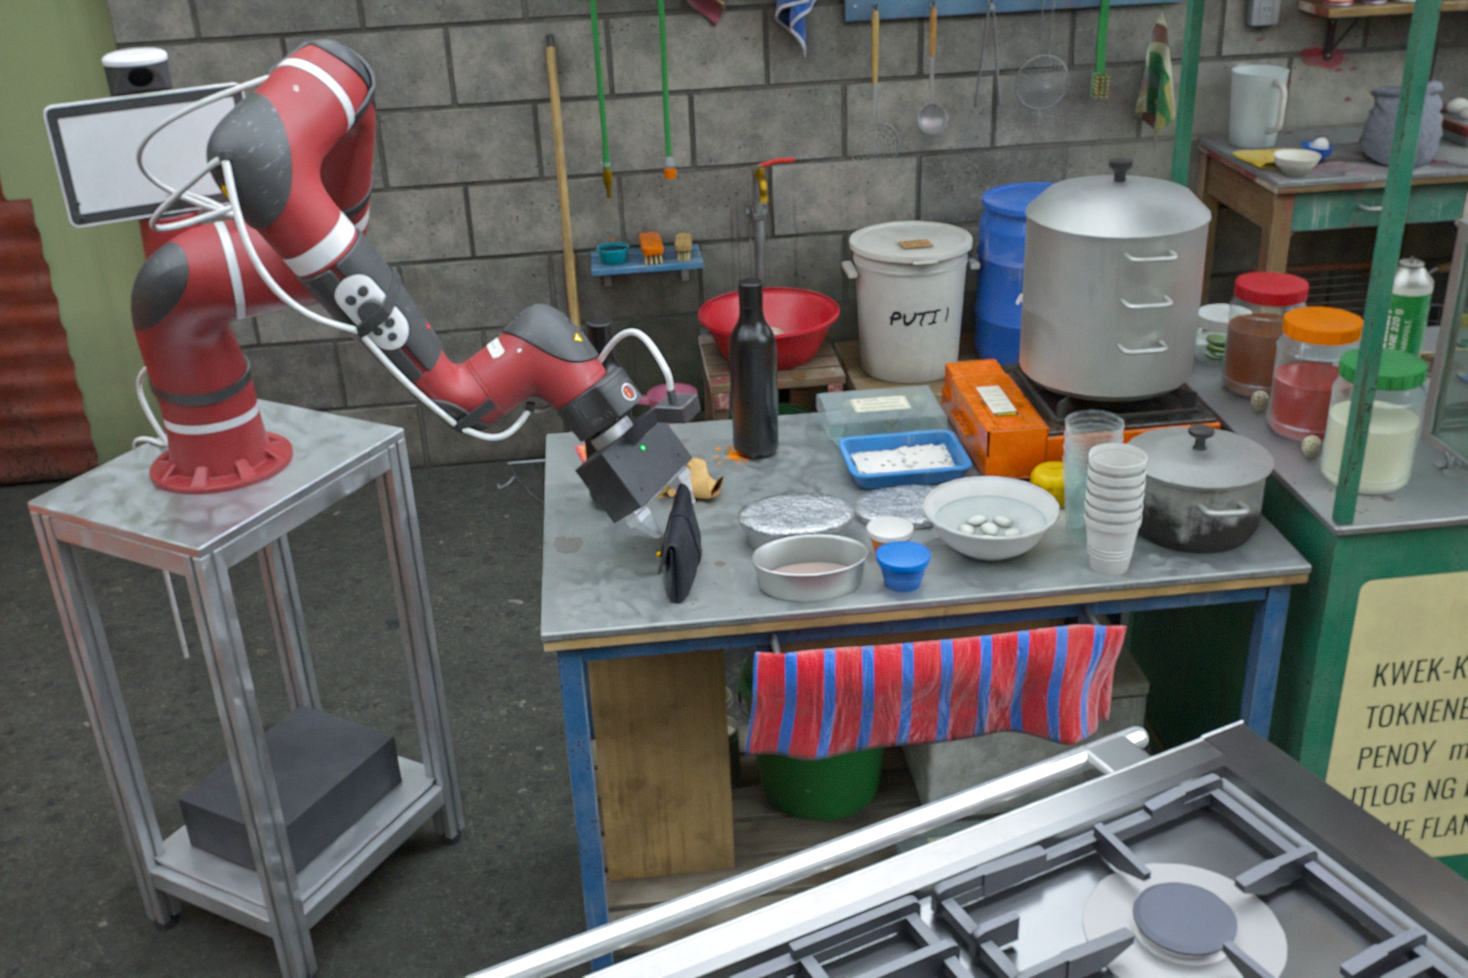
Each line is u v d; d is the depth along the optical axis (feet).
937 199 12.690
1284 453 6.426
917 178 12.604
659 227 12.551
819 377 11.630
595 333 6.322
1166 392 6.686
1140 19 12.172
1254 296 6.773
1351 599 5.981
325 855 7.785
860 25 11.964
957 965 3.585
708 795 6.900
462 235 12.413
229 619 6.590
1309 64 12.483
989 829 4.072
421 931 7.920
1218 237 13.106
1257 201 11.713
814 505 6.291
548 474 7.020
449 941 7.842
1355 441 5.641
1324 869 3.916
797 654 5.689
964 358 12.566
